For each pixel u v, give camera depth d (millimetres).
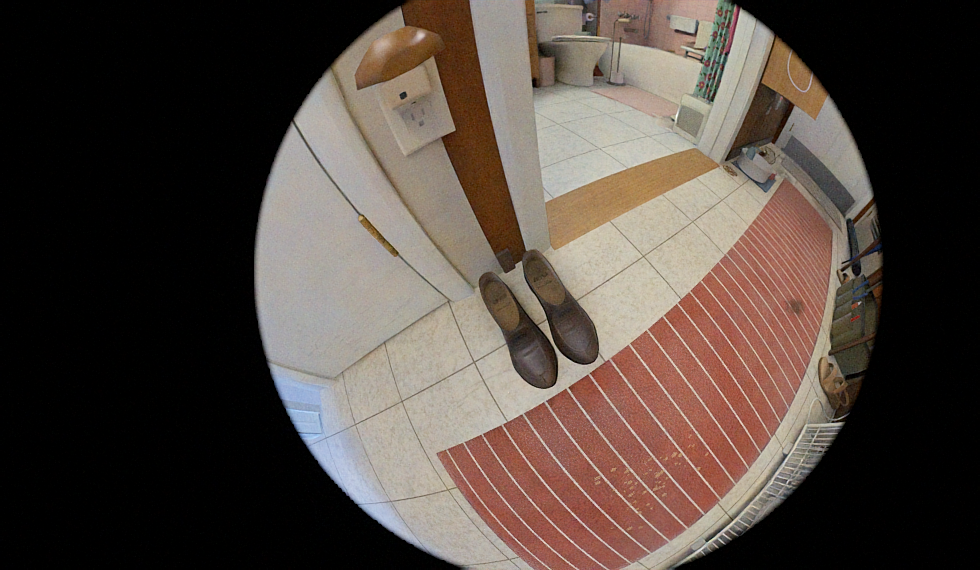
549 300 444
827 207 732
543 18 866
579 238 541
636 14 1024
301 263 143
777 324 404
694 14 751
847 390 218
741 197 653
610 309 452
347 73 64
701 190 652
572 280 486
